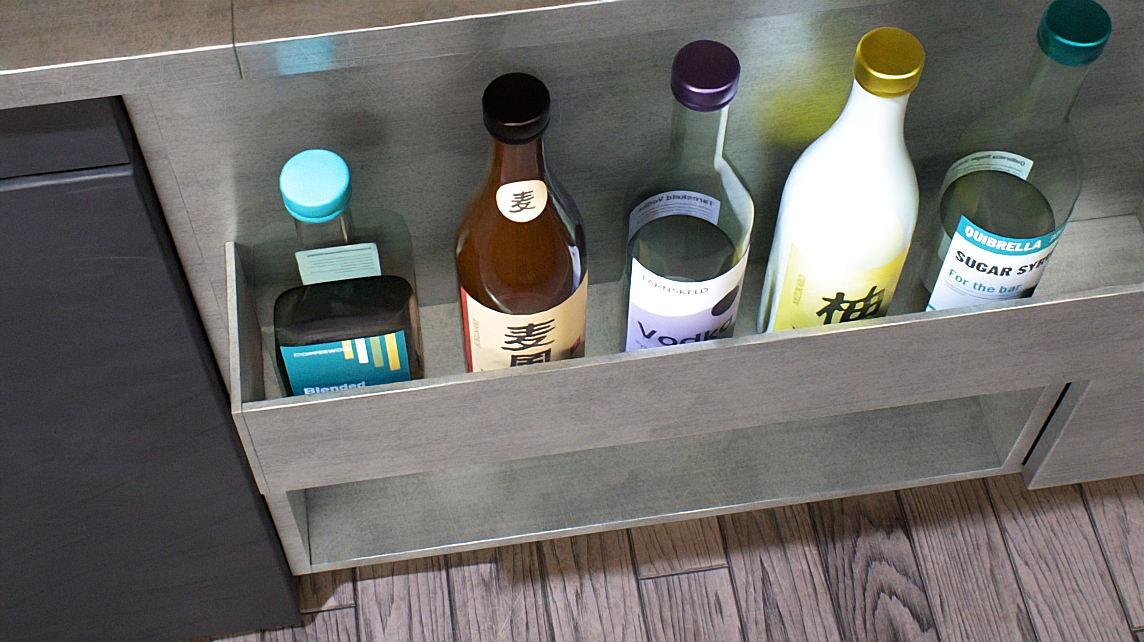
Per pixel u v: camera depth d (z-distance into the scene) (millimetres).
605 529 1480
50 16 826
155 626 1460
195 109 869
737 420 1012
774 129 963
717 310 944
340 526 1472
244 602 1444
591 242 1037
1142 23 929
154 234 957
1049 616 1531
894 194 887
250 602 1446
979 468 1496
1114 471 1488
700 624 1532
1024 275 958
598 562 1569
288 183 835
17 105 826
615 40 873
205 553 1344
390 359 932
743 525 1589
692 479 1494
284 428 933
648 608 1541
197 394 1121
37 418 1116
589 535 1585
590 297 1074
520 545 1580
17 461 1164
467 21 823
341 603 1549
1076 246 1092
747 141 969
